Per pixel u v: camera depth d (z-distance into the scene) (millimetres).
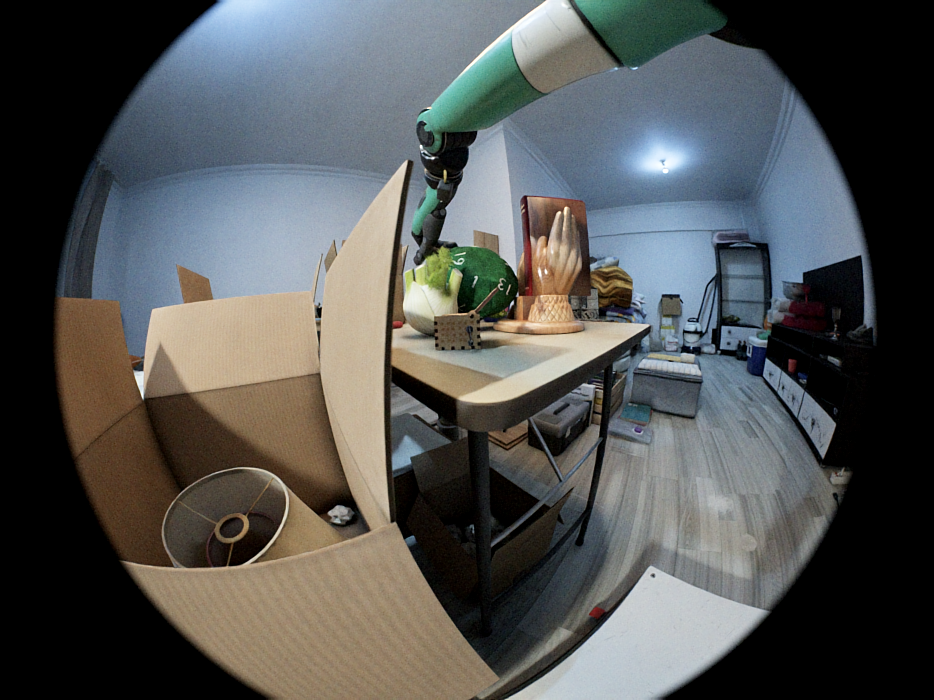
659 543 398
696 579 194
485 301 251
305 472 344
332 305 234
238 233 1585
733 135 698
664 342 2972
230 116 704
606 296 2500
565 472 911
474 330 251
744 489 371
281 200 1829
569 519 638
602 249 3795
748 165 901
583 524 506
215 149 927
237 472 205
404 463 625
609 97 1059
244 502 218
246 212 1597
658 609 110
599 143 1738
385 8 389
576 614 273
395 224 87
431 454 641
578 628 228
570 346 240
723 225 2068
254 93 644
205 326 260
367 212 133
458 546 405
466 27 612
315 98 990
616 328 379
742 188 1346
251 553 168
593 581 364
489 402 112
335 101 1100
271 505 255
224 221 1446
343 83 938
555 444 1037
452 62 923
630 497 656
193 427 203
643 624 97
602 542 497
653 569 194
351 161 2028
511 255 1862
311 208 2067
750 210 1554
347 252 179
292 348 356
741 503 325
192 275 365
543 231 404
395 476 585
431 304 353
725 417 907
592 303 2413
